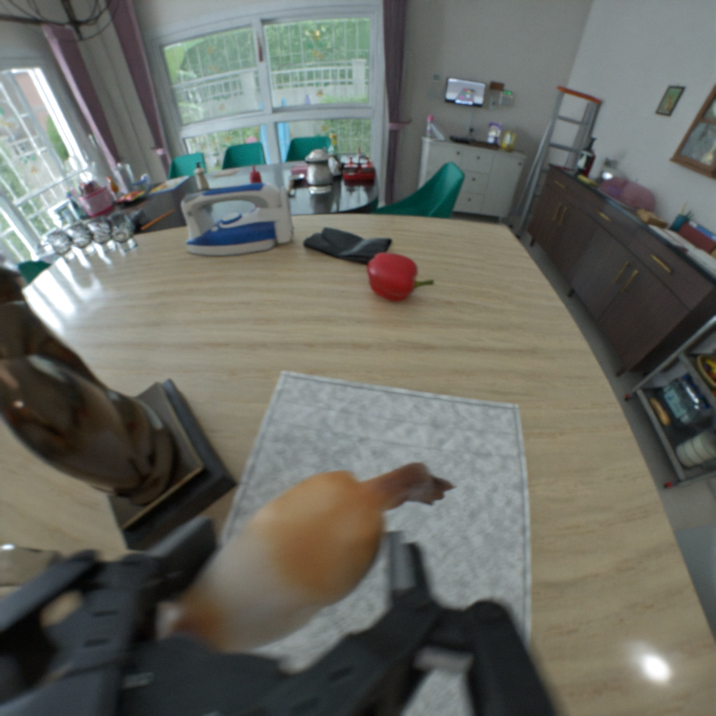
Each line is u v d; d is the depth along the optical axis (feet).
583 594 0.607
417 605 0.181
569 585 0.635
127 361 1.283
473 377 1.203
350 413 1.090
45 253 3.733
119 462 0.563
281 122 7.827
